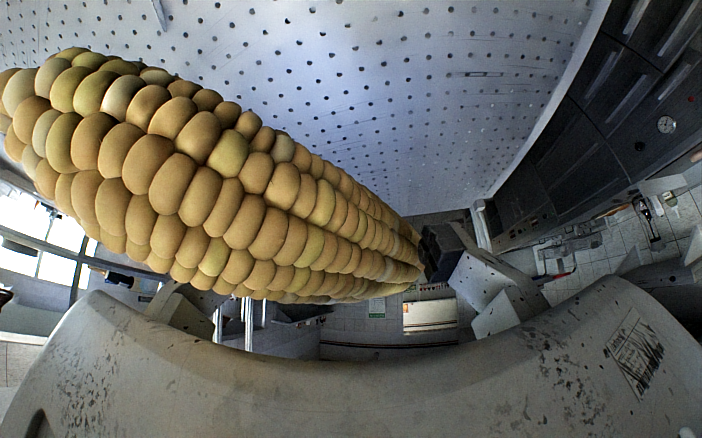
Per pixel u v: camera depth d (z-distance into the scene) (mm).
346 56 145
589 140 353
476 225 431
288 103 200
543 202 813
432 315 3799
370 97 192
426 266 62
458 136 232
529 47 82
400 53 136
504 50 99
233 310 5026
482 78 138
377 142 264
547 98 123
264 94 185
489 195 403
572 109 404
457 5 78
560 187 638
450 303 3739
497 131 205
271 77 165
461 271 51
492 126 199
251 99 189
